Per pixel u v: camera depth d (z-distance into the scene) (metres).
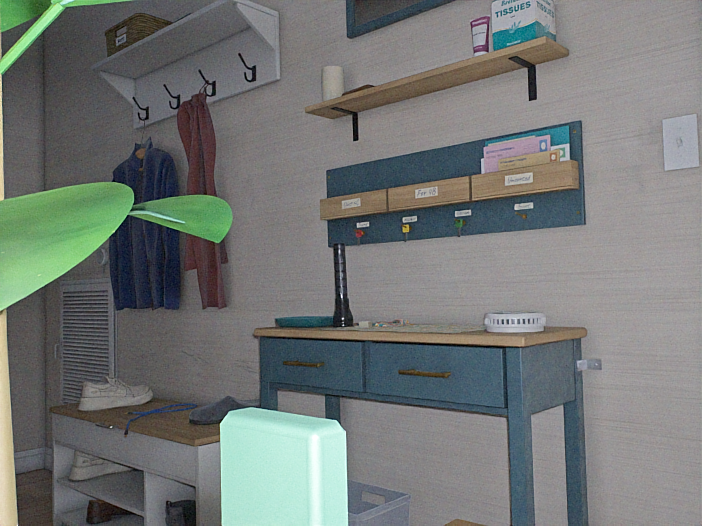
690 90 1.428
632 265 1.504
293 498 0.211
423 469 1.885
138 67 2.800
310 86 2.219
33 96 3.591
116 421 2.294
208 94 2.526
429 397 1.481
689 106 1.429
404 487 1.930
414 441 1.908
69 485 2.557
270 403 1.867
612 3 1.544
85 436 2.455
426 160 1.879
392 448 1.962
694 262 1.418
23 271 0.172
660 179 1.467
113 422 2.295
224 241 2.497
